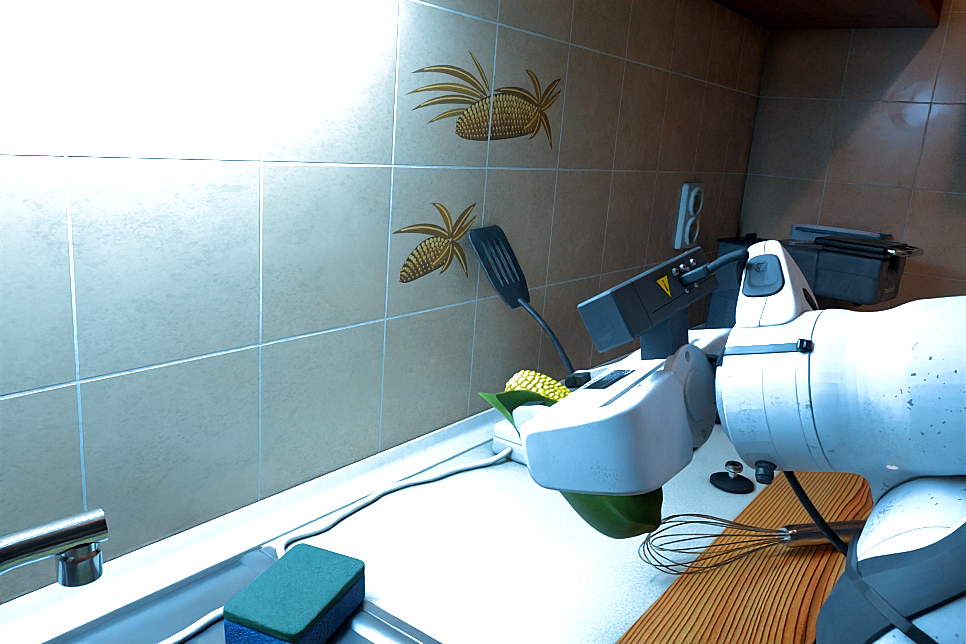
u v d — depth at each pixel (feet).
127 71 1.694
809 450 1.287
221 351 2.048
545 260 3.296
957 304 1.185
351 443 2.539
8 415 1.642
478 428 3.082
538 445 1.384
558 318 3.494
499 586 2.086
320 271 2.273
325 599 1.803
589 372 1.811
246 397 2.148
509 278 2.850
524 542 2.324
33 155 1.575
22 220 1.584
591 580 2.150
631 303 1.379
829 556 2.375
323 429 2.420
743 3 4.174
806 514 2.645
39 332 1.658
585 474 1.347
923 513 1.163
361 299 2.437
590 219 3.544
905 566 1.028
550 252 3.316
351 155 2.277
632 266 4.017
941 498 1.185
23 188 1.573
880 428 1.206
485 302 2.997
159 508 1.994
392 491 2.582
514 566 2.189
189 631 1.795
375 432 2.626
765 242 1.487
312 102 2.121
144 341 1.862
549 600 2.041
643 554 2.309
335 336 2.378
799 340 1.274
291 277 2.189
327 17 2.102
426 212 2.603
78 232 1.681
